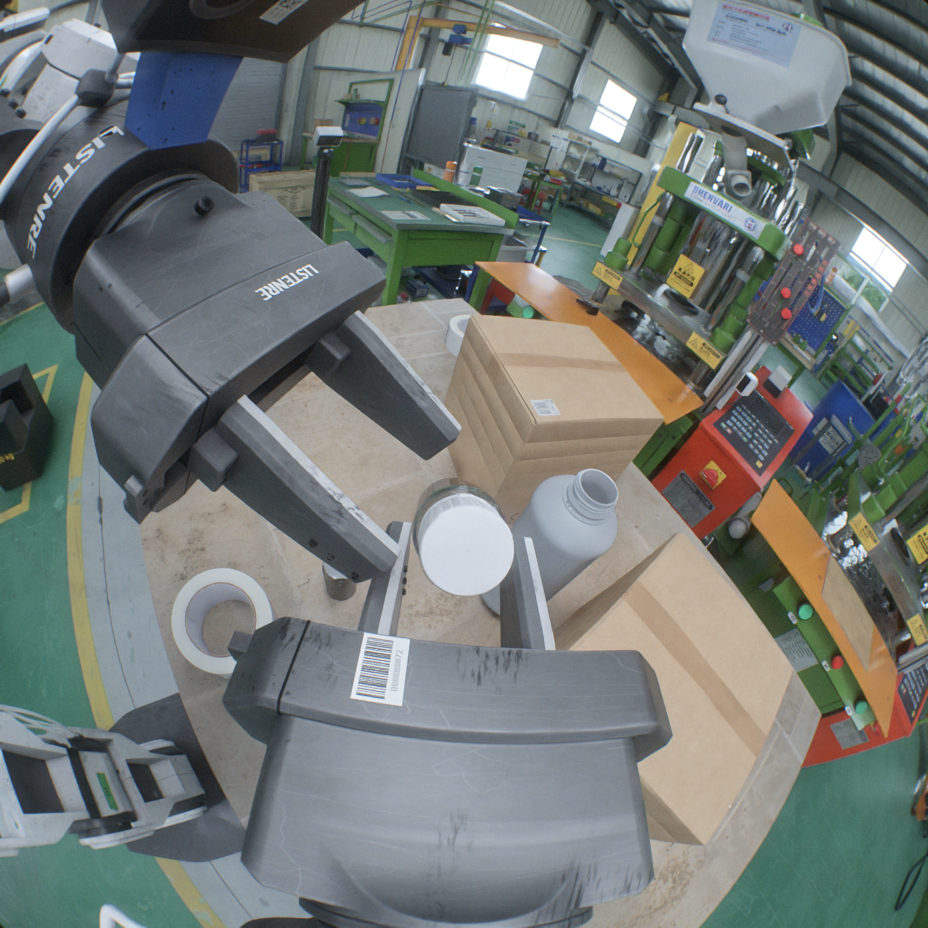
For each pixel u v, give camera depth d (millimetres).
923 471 524
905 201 3416
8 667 506
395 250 1394
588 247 5173
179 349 64
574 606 475
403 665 77
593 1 4141
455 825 50
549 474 455
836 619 581
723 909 511
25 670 550
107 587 898
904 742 970
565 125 7802
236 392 82
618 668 82
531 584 122
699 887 215
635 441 462
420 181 1900
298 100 4597
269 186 2767
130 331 62
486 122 7043
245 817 222
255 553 411
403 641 82
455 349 753
